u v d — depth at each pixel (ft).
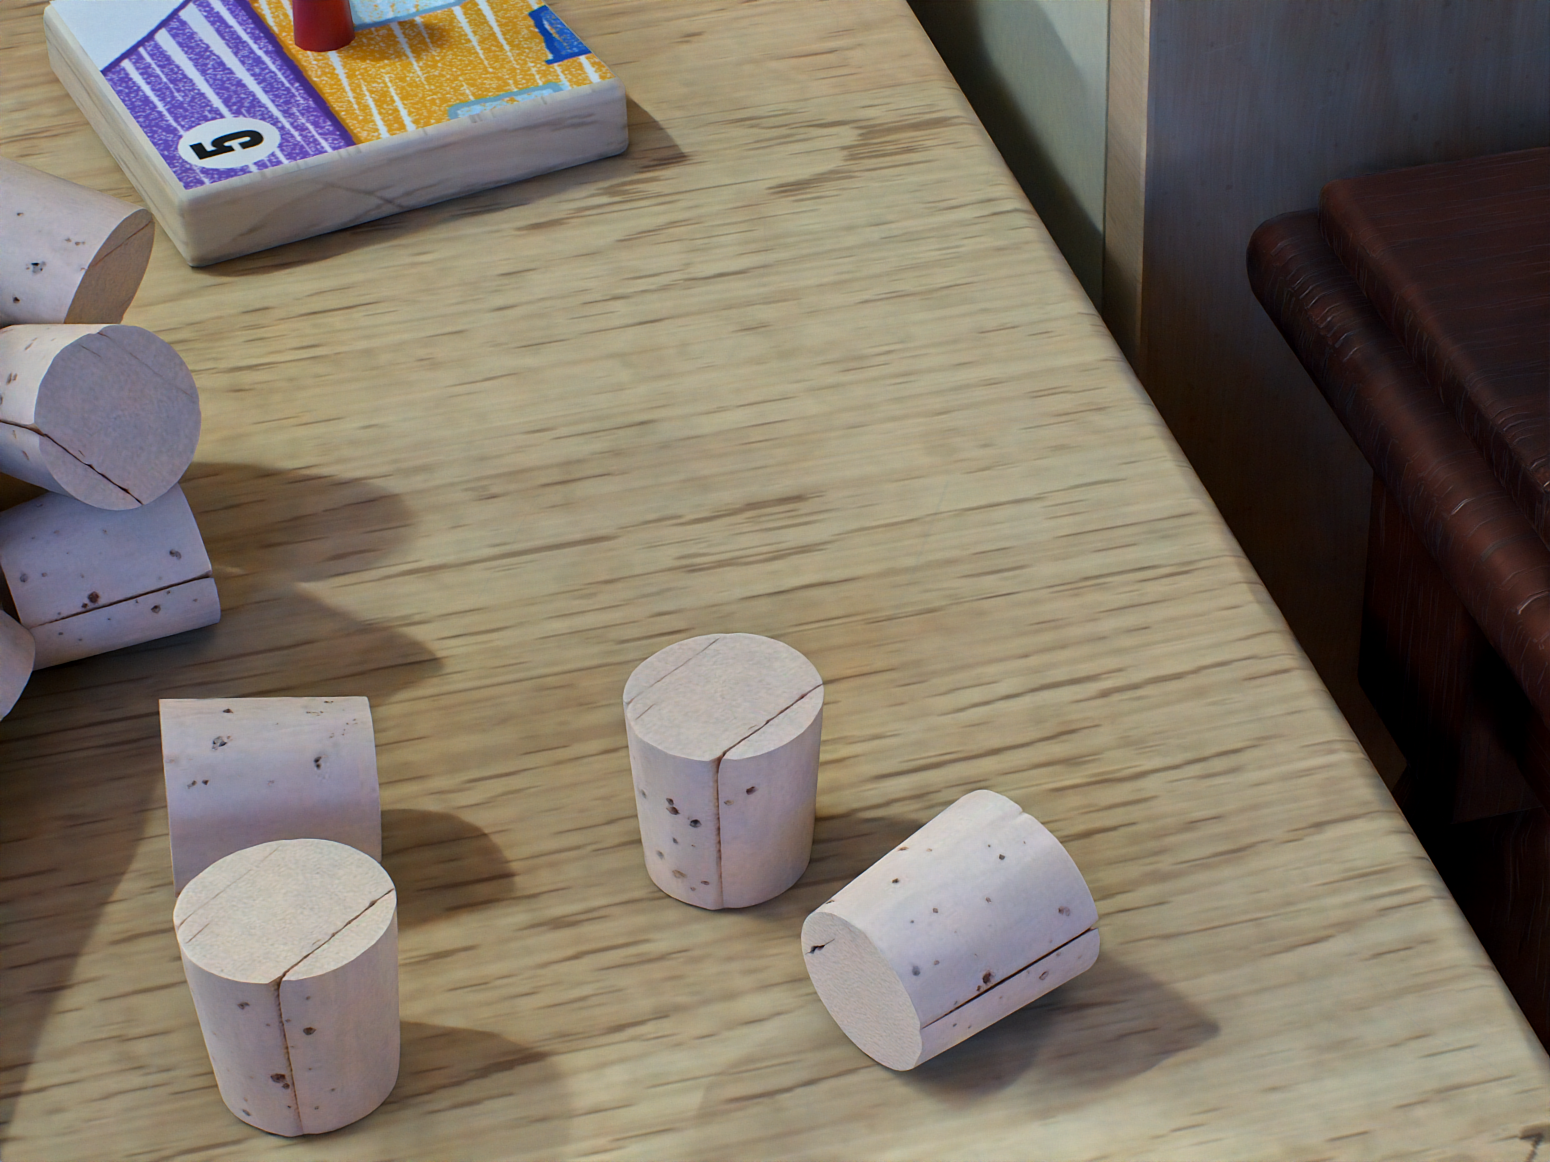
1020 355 1.565
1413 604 1.695
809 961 1.226
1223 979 1.252
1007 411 1.531
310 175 1.635
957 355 1.566
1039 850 1.205
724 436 1.522
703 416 1.535
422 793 1.343
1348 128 1.802
